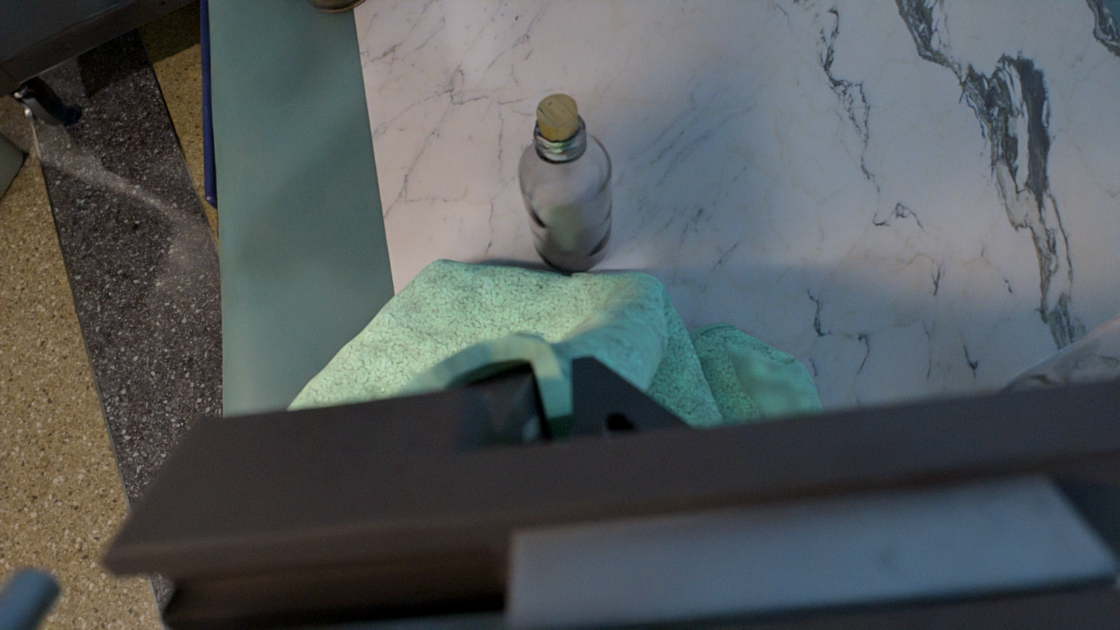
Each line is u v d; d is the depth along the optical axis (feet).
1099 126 1.013
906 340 0.917
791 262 0.969
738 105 1.072
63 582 3.254
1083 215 0.963
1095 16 1.087
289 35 1.203
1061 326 0.908
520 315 0.906
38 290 3.859
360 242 1.036
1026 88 1.046
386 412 0.186
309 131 1.123
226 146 1.143
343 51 1.179
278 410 0.195
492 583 0.170
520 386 0.277
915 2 1.121
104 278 3.854
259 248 1.048
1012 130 1.021
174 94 4.307
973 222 0.971
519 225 1.022
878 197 0.996
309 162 1.099
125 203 4.031
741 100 1.075
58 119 4.147
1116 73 1.045
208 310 3.729
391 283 1.007
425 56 1.154
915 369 0.902
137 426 3.516
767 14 1.133
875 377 0.902
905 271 0.952
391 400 0.191
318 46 1.188
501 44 1.151
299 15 1.218
